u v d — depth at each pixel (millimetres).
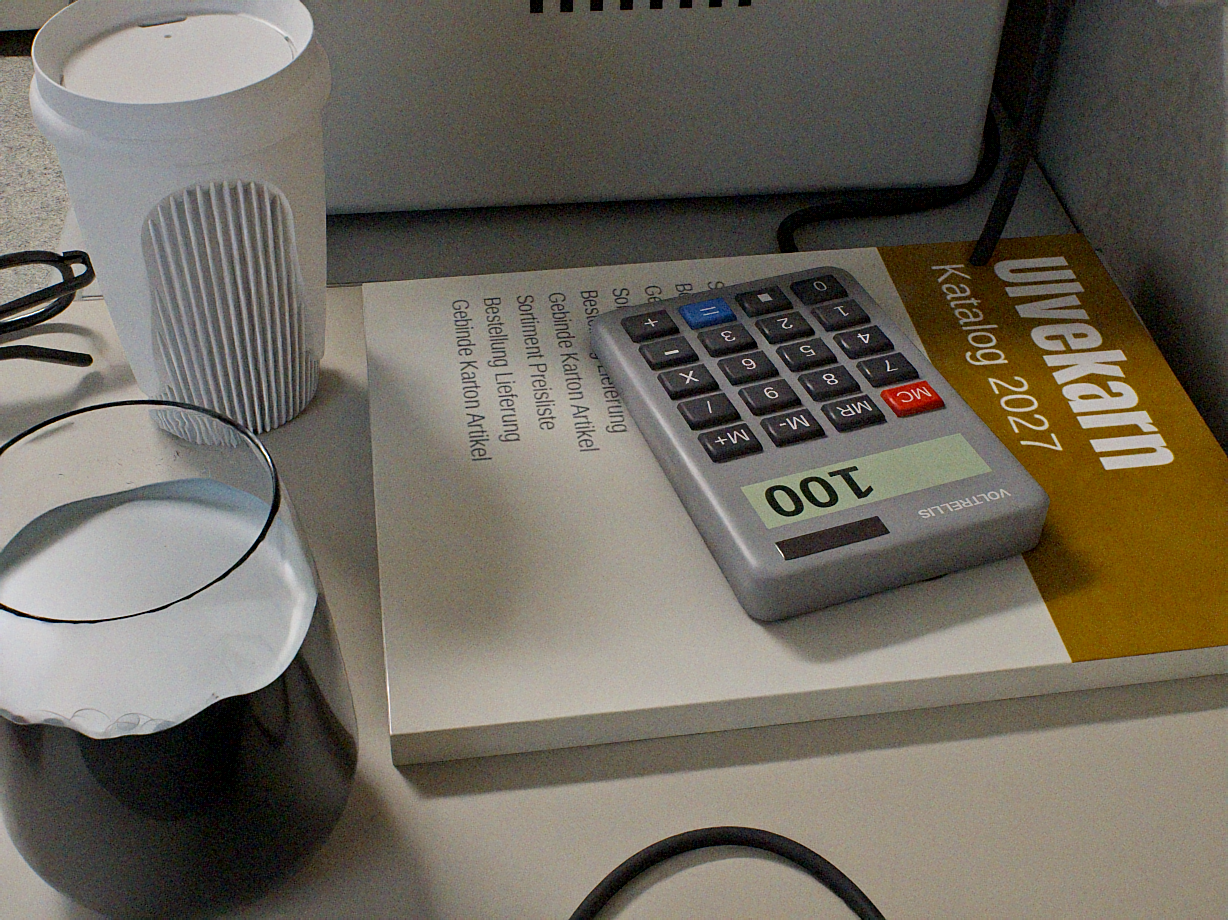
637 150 678
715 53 652
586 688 445
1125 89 652
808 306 557
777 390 515
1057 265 602
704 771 442
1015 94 777
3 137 2119
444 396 538
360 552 503
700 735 451
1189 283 607
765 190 700
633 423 529
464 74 645
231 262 488
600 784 438
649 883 415
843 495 478
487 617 464
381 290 582
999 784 440
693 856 421
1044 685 461
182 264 484
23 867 414
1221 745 452
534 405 535
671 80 658
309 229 500
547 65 647
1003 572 482
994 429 531
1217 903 413
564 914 407
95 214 474
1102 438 529
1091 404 542
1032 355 561
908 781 441
